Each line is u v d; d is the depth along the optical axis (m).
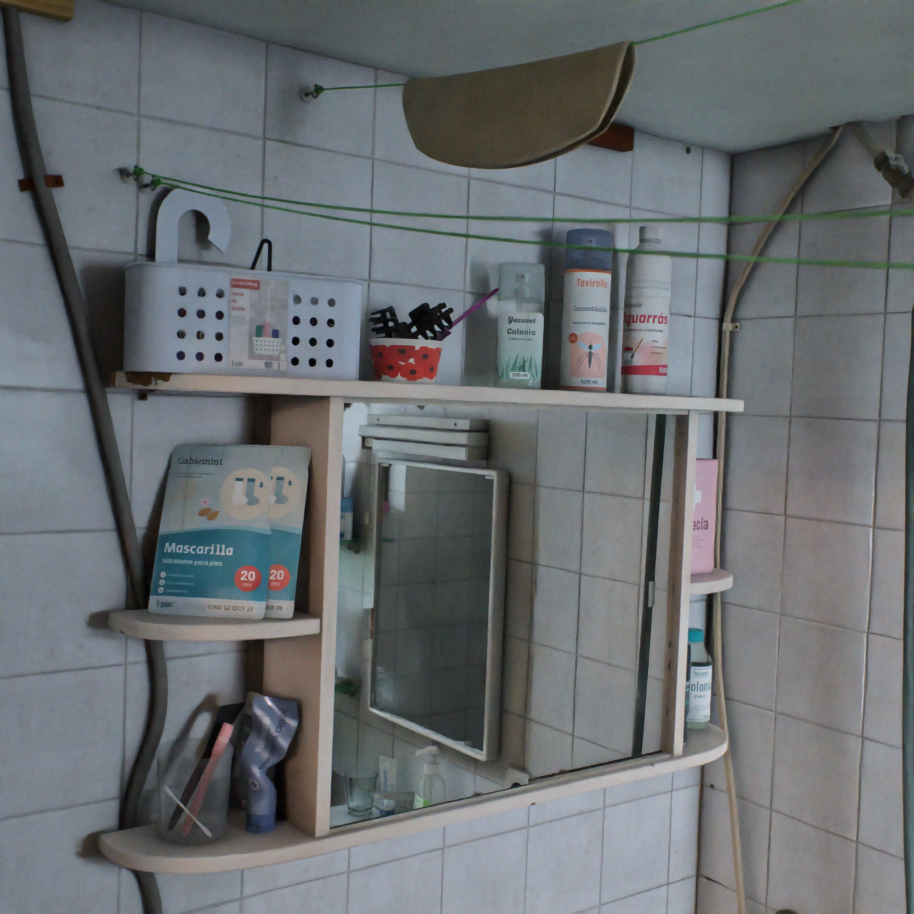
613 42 1.311
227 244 1.312
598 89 1.043
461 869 1.614
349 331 1.271
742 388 1.843
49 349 1.231
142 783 1.306
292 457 1.296
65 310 1.239
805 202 1.750
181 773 1.353
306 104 1.397
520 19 1.244
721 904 1.877
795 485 1.762
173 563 1.275
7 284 1.202
